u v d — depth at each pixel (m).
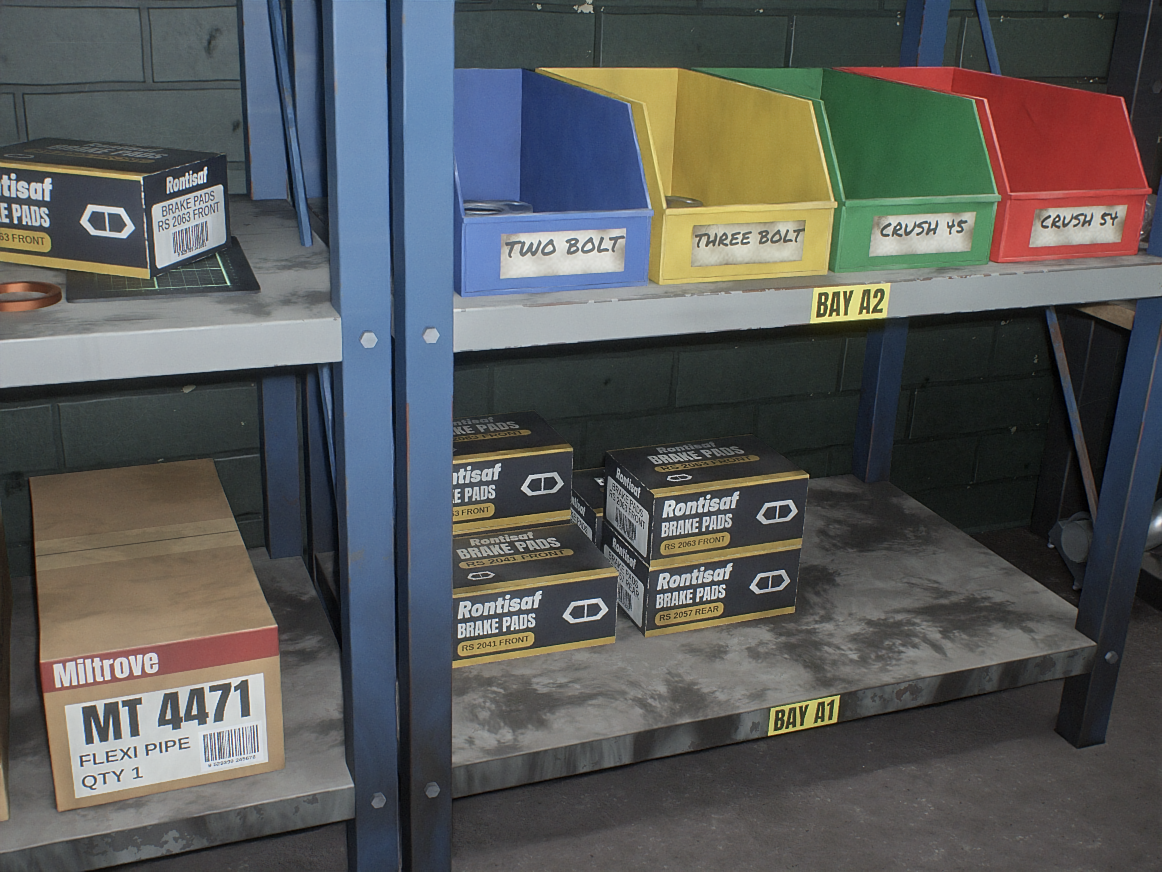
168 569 1.096
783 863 1.162
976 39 1.546
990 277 1.098
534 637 1.234
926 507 1.596
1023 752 1.334
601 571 1.242
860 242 1.076
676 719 1.150
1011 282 1.108
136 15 1.220
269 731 1.045
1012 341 1.722
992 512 1.813
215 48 1.254
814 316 1.049
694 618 1.293
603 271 1.001
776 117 1.120
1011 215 1.121
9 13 1.182
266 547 1.425
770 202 1.143
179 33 1.238
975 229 1.110
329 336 0.913
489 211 1.194
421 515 0.985
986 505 1.805
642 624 1.281
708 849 1.176
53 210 0.977
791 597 1.329
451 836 1.098
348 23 0.845
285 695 1.163
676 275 1.026
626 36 1.394
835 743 1.337
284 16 1.266
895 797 1.256
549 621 1.234
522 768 1.101
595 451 1.555
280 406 1.352
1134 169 1.172
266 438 1.358
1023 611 1.358
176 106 1.259
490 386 1.478
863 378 1.640
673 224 1.010
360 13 0.845
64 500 1.215
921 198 1.077
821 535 1.511
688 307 1.006
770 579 1.311
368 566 0.984
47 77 1.211
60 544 1.131
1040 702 1.422
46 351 0.849
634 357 1.530
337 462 0.977
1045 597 1.388
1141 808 1.254
